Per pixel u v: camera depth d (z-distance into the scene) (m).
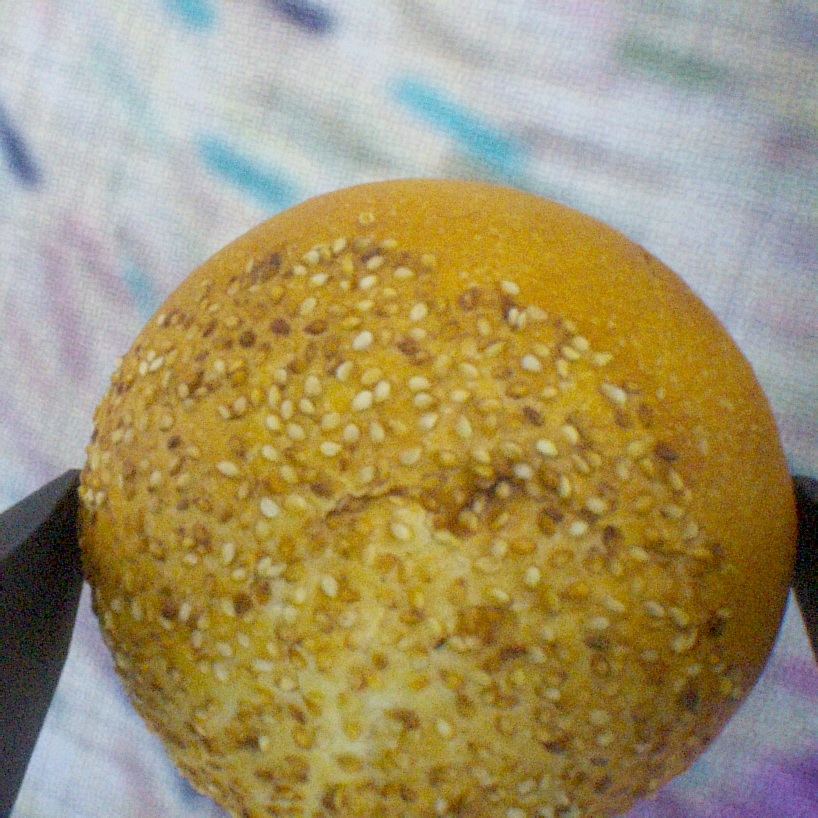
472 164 0.127
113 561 0.111
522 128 0.125
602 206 0.122
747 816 0.118
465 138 0.127
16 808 0.145
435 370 0.095
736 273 0.118
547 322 0.096
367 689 0.095
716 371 0.099
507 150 0.125
